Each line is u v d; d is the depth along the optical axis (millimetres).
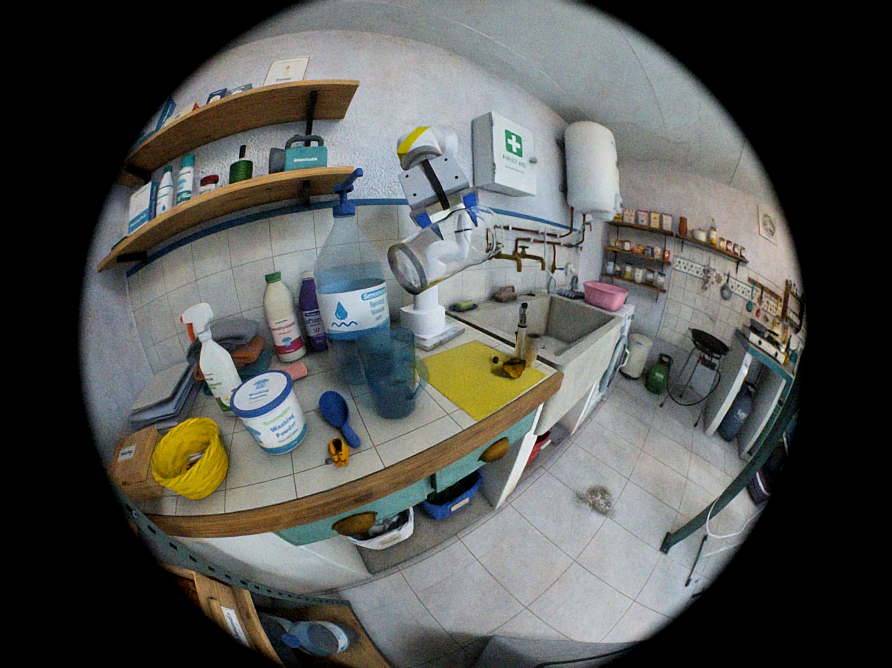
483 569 613
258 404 258
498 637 247
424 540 734
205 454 174
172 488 98
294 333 574
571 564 537
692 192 818
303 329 688
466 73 551
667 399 1404
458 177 292
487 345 675
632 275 1790
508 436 501
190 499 129
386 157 622
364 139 548
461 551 709
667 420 1182
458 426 383
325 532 280
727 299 820
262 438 265
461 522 820
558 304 1244
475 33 284
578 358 604
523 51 366
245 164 291
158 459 112
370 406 431
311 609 294
